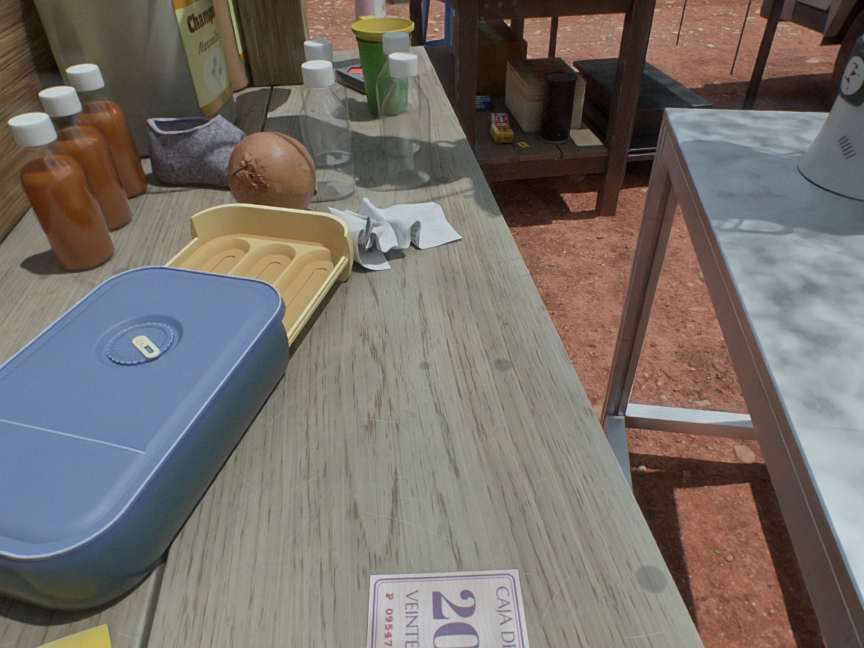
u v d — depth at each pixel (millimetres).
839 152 656
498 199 2256
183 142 579
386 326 424
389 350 404
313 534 297
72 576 248
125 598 274
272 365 359
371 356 399
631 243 1992
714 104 2991
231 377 325
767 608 1047
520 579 277
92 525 254
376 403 366
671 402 1431
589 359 1556
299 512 307
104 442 284
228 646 257
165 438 290
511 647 253
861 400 423
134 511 262
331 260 480
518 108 2168
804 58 3567
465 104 1826
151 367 324
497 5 1688
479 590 272
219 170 584
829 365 452
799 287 529
